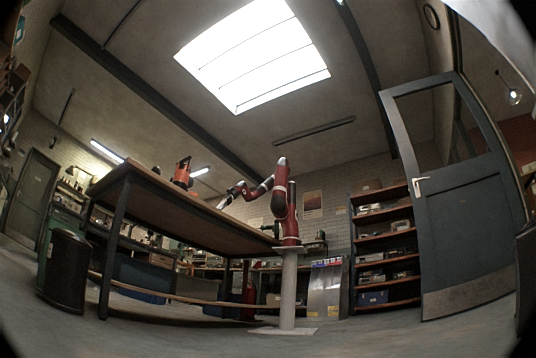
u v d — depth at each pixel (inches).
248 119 147.10
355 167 174.02
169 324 46.39
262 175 205.73
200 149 177.69
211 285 65.51
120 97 128.27
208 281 64.53
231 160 180.12
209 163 194.19
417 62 92.20
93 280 33.97
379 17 76.45
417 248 120.35
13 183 100.78
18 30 27.94
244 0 78.42
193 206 54.64
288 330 58.06
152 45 97.16
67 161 155.89
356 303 127.15
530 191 67.84
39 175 129.36
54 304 19.94
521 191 33.20
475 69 79.94
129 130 158.57
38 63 82.05
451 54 57.64
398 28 78.53
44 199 130.78
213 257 197.03
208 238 80.62
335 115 137.67
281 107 136.30
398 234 121.38
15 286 15.81
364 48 86.68
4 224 85.61
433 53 77.20
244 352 30.39
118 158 190.55
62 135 152.72
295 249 70.46
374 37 86.83
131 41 92.70
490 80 80.49
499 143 43.28
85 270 28.10
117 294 84.31
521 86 68.26
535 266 7.86
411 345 23.29
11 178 99.21
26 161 115.15
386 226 140.23
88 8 66.72
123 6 72.71
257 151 176.22
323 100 128.28
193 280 61.02
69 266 24.80
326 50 98.90
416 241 122.81
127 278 42.99
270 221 196.64
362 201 150.60
